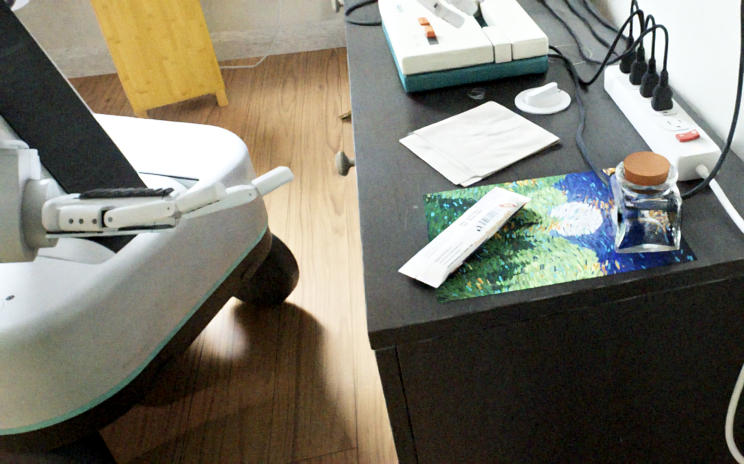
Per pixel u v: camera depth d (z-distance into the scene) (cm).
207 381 119.1
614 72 90.9
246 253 110.8
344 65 228.4
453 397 63.9
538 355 64.0
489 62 94.1
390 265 64.3
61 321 80.4
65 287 83.5
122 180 95.8
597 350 65.7
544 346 63.6
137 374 90.7
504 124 85.4
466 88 95.0
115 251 91.9
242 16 228.8
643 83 83.6
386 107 90.7
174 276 95.6
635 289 62.8
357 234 152.7
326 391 116.9
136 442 109.1
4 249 49.6
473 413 65.8
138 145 111.6
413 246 66.6
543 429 69.8
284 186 169.0
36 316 79.5
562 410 69.0
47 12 213.2
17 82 86.0
